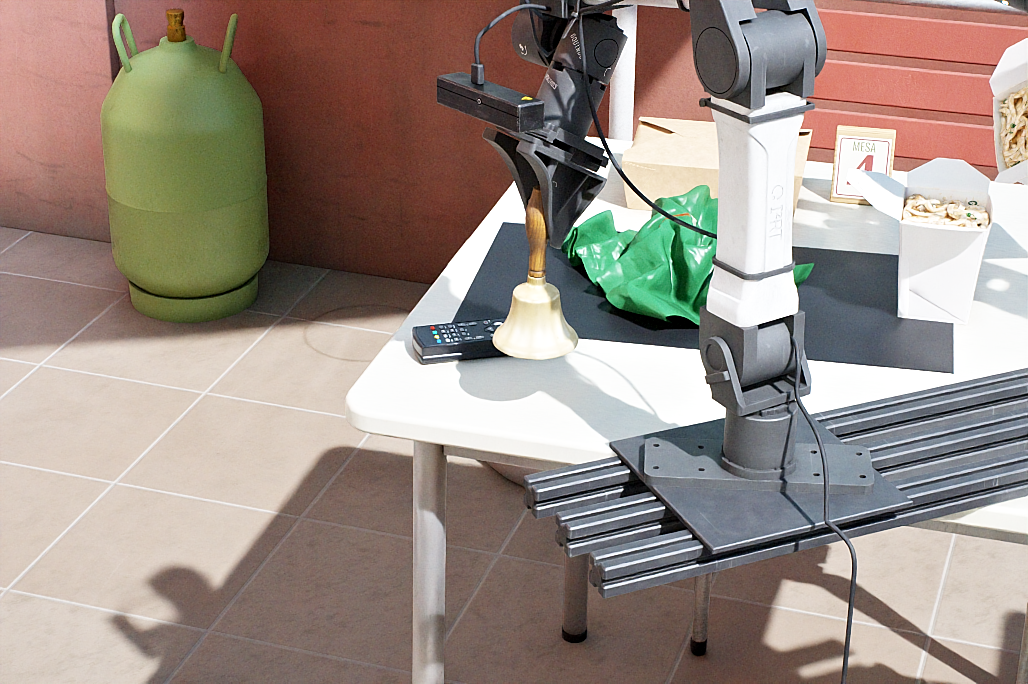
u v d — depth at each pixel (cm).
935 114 350.1
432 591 208.9
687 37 358.5
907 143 290.9
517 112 174.3
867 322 213.2
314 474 330.7
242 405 351.8
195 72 363.9
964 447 185.2
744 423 173.0
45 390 356.1
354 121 387.2
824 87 292.3
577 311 215.0
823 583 303.0
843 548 311.8
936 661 285.4
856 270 225.1
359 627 291.6
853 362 204.8
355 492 325.6
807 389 174.6
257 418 347.6
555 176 184.7
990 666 284.4
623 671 282.5
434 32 373.8
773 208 166.6
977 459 186.5
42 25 396.8
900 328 211.9
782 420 172.6
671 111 365.5
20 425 344.7
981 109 286.9
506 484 328.3
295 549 310.2
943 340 209.5
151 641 288.1
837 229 235.7
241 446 338.8
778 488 174.6
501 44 370.5
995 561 308.9
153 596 298.3
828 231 235.2
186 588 300.3
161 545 310.9
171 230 369.5
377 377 201.2
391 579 302.9
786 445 174.2
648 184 238.4
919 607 297.5
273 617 293.7
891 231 235.3
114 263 405.1
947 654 286.9
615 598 298.9
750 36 159.8
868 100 291.0
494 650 286.8
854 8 346.6
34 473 330.2
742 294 169.0
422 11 372.7
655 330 211.0
